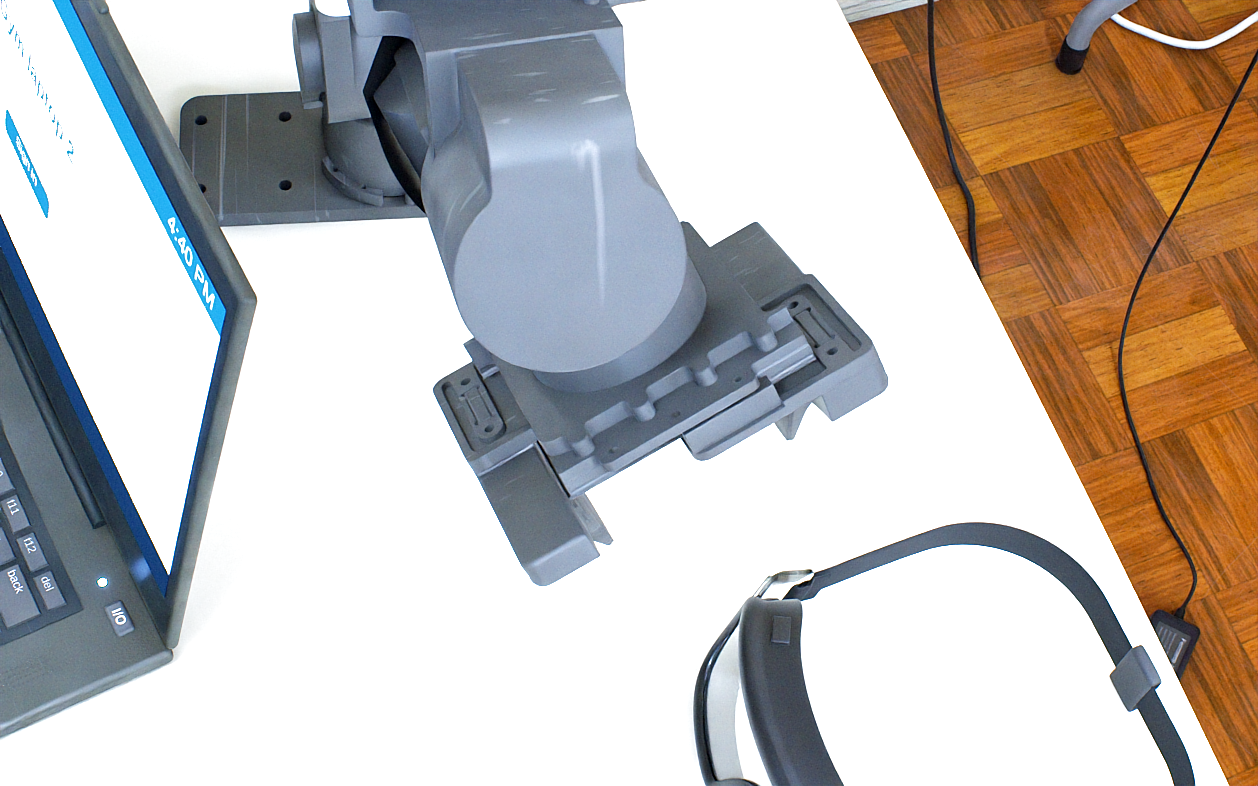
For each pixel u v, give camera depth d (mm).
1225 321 1855
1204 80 2011
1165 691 861
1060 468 916
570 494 581
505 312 493
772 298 624
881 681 851
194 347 678
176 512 741
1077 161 1937
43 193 787
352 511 867
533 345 499
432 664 833
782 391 590
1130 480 1753
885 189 990
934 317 953
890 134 1008
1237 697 1650
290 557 852
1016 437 922
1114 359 1819
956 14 2020
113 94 688
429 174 518
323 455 880
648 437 574
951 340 947
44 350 842
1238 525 1740
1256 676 1662
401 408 897
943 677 855
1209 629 1682
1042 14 2034
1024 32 2018
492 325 493
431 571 856
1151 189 1929
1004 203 1900
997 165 1923
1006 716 848
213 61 988
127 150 689
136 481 774
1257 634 1684
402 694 824
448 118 513
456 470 883
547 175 478
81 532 829
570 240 488
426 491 876
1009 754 838
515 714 825
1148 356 1825
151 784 790
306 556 853
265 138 954
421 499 874
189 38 995
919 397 928
